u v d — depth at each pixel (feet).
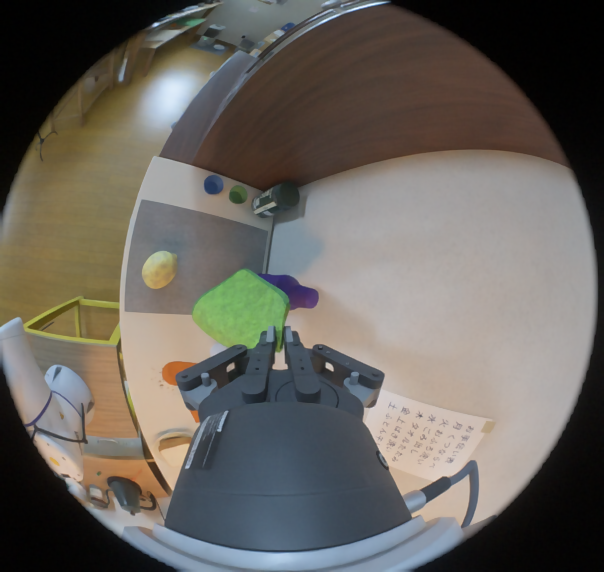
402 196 0.973
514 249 0.463
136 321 1.117
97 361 0.904
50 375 0.393
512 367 0.418
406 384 0.880
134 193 2.597
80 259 1.943
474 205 0.630
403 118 0.588
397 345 0.964
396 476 0.721
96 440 0.805
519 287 0.445
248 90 0.551
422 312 0.876
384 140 0.822
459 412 0.593
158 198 1.123
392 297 1.019
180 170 1.192
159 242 1.199
